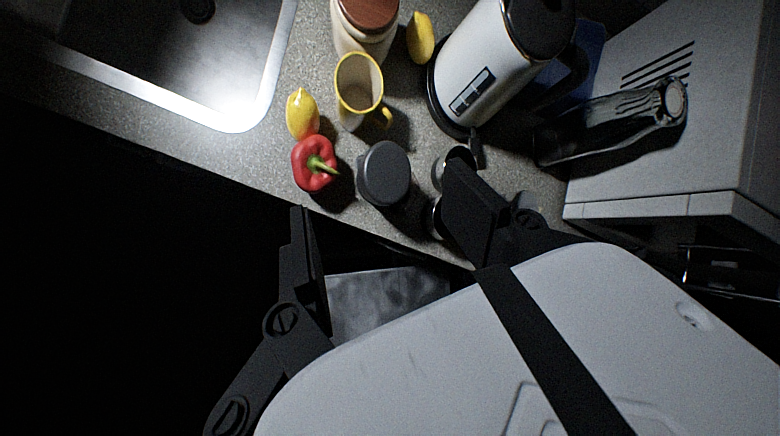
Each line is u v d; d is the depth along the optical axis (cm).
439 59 47.5
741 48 36.3
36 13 47.8
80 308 110.1
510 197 50.4
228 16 58.8
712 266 53.3
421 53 47.4
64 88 38.6
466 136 52.0
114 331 112.8
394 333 5.1
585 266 5.9
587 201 53.6
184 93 56.6
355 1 36.7
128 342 113.9
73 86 38.8
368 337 5.1
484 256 10.7
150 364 115.8
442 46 50.1
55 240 108.3
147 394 115.4
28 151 106.5
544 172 59.1
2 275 104.2
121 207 113.8
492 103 42.8
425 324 5.2
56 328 108.1
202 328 120.8
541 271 5.9
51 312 107.8
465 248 12.1
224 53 58.6
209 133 43.1
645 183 43.8
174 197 118.6
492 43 35.0
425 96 51.6
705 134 37.8
